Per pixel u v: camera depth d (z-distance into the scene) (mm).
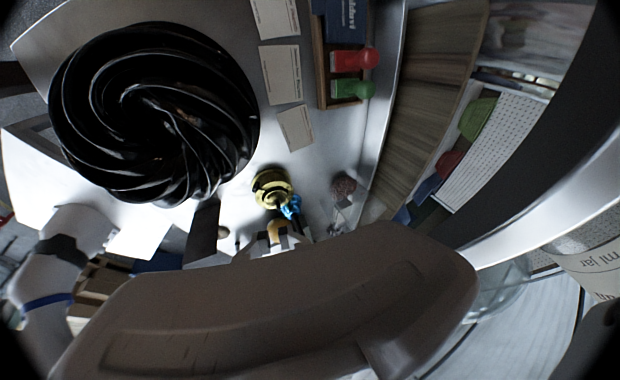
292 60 160
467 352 472
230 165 139
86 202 139
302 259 66
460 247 61
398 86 248
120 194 88
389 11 134
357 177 426
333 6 113
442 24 121
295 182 316
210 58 110
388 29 152
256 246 96
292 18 126
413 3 134
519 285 600
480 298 951
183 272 53
